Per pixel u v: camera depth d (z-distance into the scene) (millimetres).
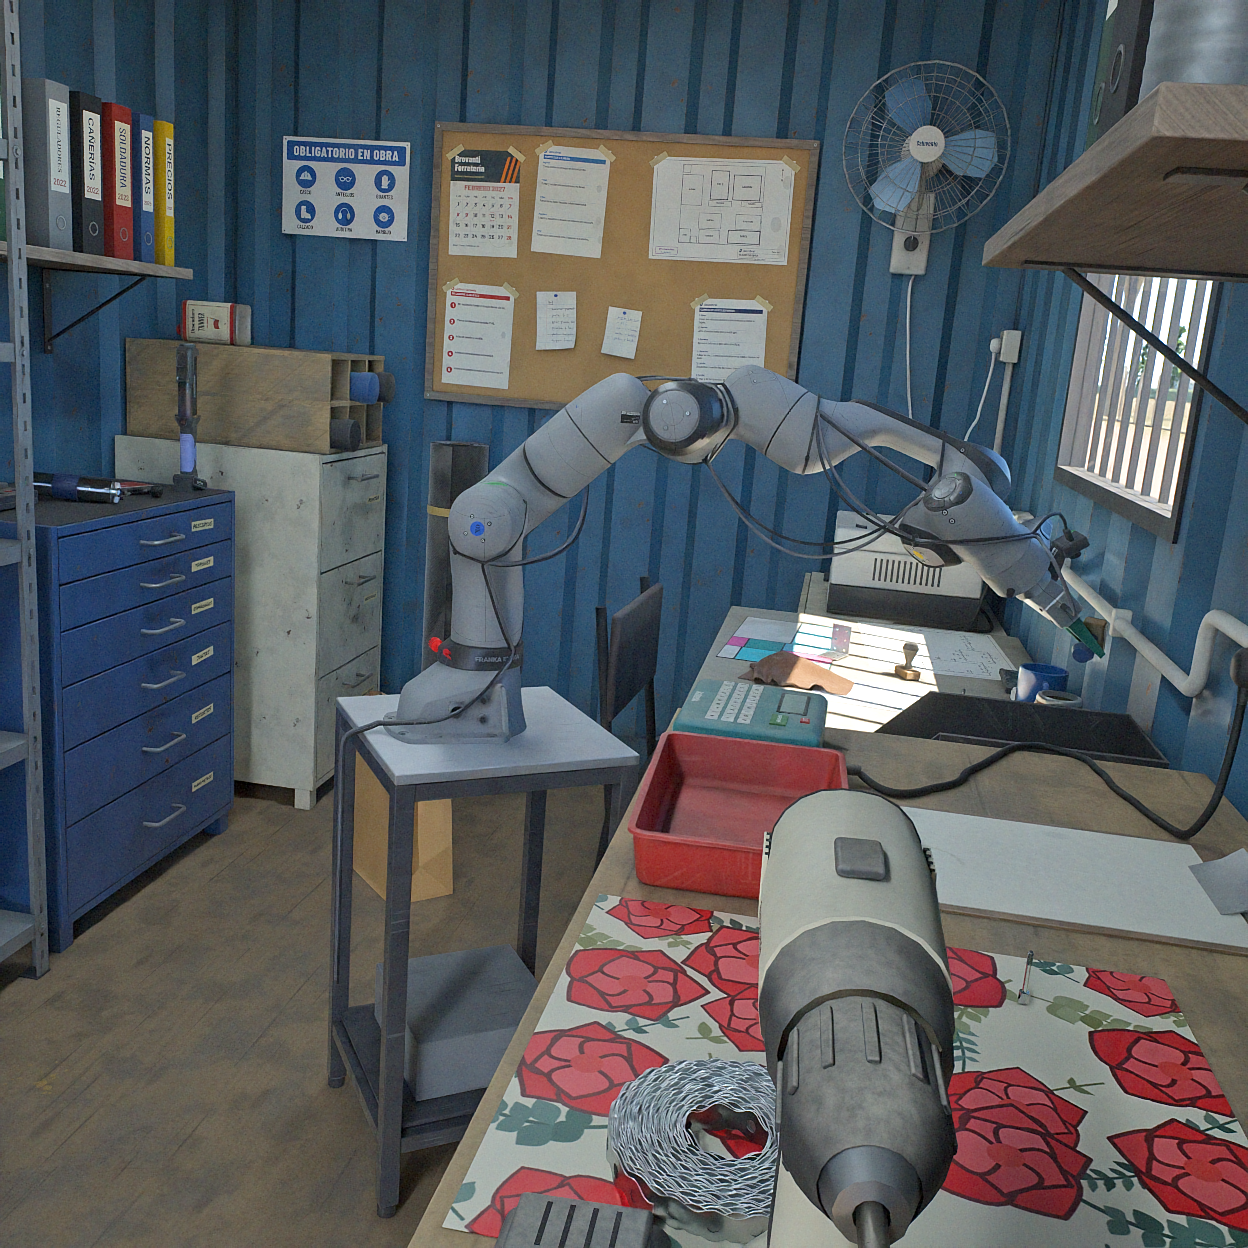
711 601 3704
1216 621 1305
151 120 2711
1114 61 758
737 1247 574
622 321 3559
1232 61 621
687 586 3721
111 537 2503
